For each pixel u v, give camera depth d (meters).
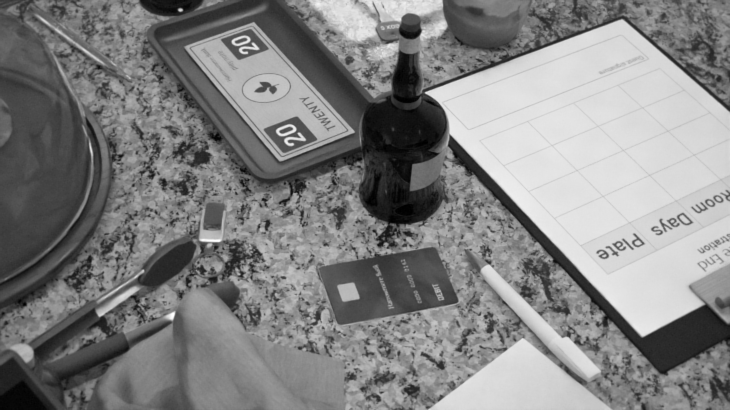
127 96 1.031
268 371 0.748
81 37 1.080
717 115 1.047
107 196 0.932
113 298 0.872
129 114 1.016
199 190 0.963
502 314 0.895
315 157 0.989
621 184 0.985
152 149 0.990
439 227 0.950
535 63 1.080
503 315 0.895
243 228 0.938
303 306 0.891
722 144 1.023
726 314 0.895
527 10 1.076
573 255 0.931
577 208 0.964
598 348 0.878
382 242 0.936
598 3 1.152
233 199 0.957
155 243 0.923
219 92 1.036
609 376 0.862
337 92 1.042
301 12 1.118
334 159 0.975
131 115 1.016
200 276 0.903
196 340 0.769
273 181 0.955
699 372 0.868
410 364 0.861
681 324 0.892
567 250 0.934
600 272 0.921
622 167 0.998
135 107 1.023
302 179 0.976
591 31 1.115
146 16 1.104
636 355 0.876
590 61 1.086
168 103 1.028
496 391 0.849
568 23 1.129
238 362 0.752
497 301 0.903
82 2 1.113
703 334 0.887
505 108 1.038
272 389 0.744
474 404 0.840
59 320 0.870
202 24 1.089
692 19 1.144
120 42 1.078
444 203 0.967
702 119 1.043
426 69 1.074
